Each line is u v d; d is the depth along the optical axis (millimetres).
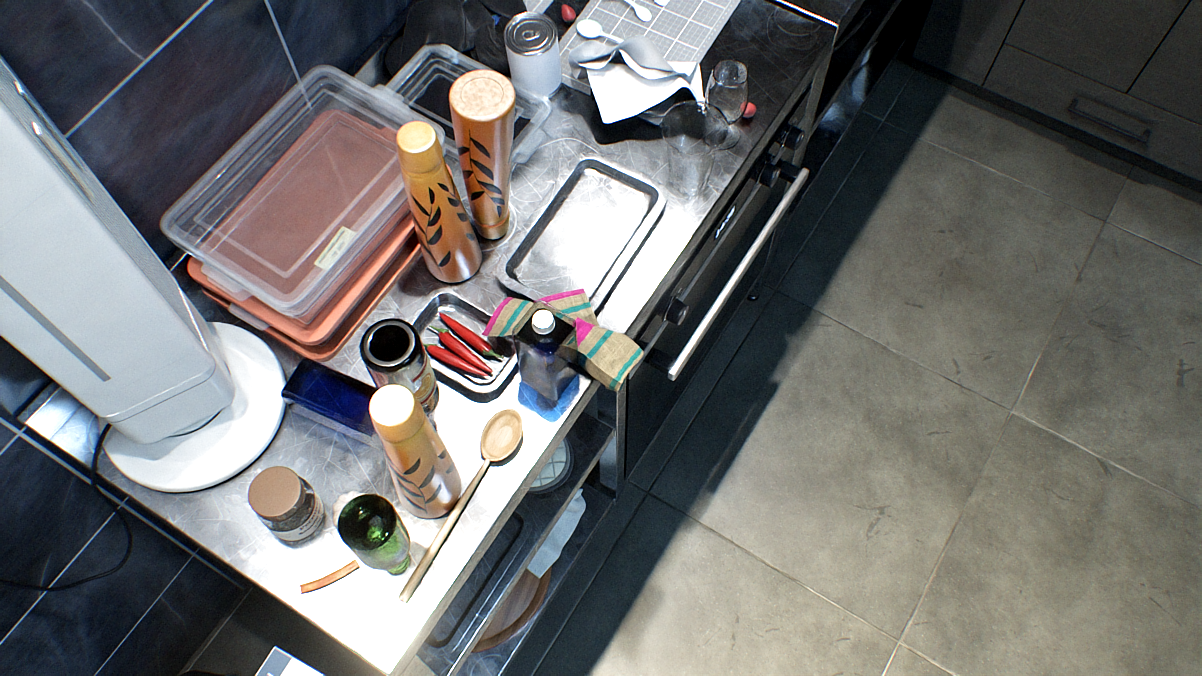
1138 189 2562
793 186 1800
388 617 1253
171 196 1364
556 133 1578
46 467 1413
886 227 2522
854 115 2438
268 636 2099
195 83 1302
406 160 1225
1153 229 2510
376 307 1445
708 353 2178
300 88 1490
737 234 1799
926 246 2496
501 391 1385
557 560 1979
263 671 1317
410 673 1308
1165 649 2069
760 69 1629
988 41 2458
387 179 1462
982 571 2142
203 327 1275
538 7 1689
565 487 1648
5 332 982
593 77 1551
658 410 2019
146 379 1149
